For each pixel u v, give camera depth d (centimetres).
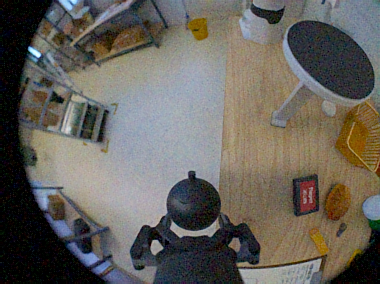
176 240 9.8
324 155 28.6
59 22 123.0
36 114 57.6
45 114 68.7
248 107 37.1
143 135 137.4
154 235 11.4
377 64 25.1
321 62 9.5
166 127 135.4
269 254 22.2
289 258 20.4
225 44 161.1
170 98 146.7
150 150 129.9
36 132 253.2
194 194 16.5
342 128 29.1
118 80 180.9
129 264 82.6
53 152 173.8
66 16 119.7
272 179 29.6
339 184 23.2
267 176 30.2
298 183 26.6
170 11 173.2
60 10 100.9
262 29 39.2
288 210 26.0
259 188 29.5
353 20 30.9
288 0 67.7
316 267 16.5
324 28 10.9
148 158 127.2
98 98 179.8
